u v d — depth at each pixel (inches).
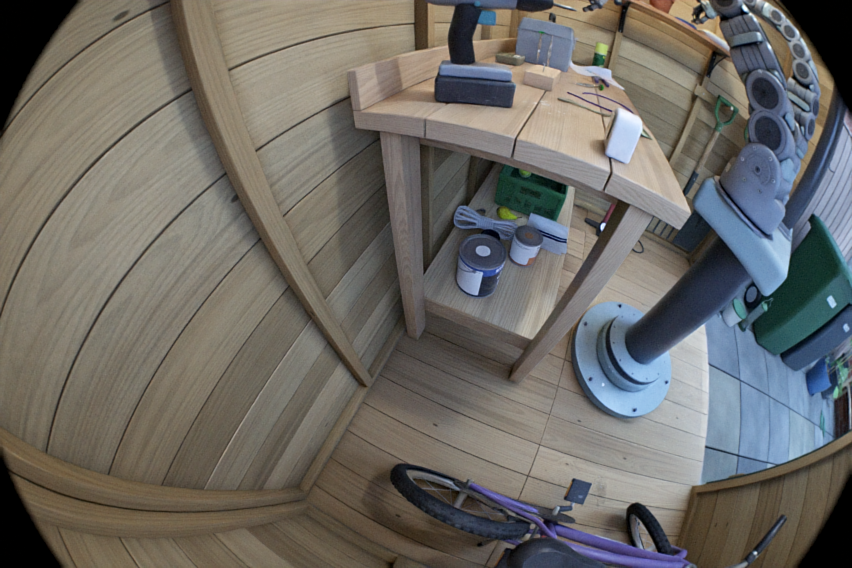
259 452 19.73
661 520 23.36
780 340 30.94
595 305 44.07
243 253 13.49
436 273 39.36
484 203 48.45
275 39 8.48
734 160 9.92
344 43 12.35
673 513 23.42
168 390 10.27
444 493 30.33
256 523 16.70
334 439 32.94
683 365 38.24
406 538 26.67
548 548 12.17
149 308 8.58
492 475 31.53
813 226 16.96
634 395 34.57
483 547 25.71
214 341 13.12
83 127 2.72
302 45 10.07
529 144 12.10
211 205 10.40
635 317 38.30
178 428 11.07
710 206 13.17
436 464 32.61
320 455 31.55
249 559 11.23
